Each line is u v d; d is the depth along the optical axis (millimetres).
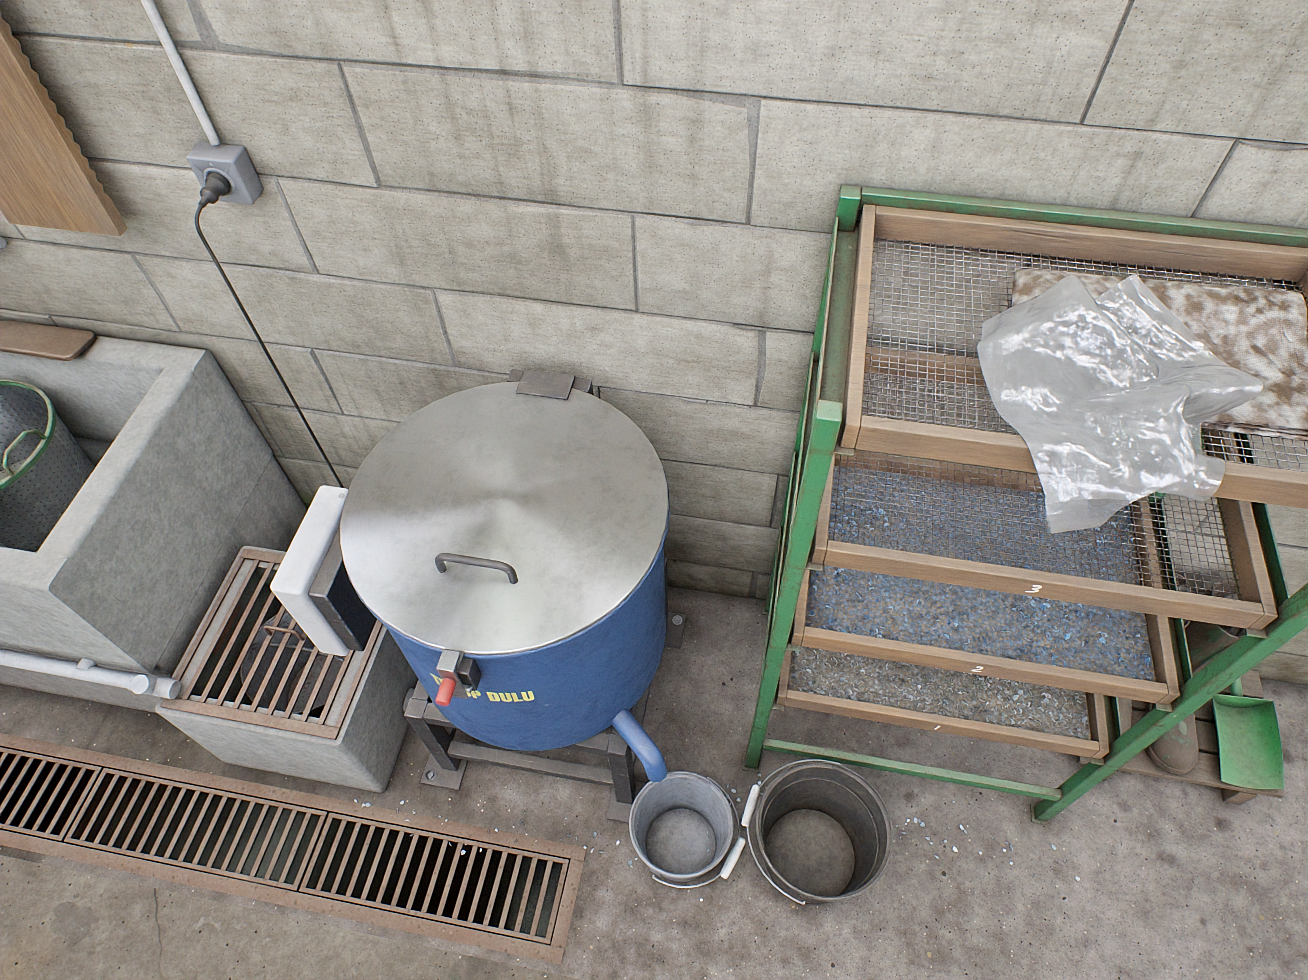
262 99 1334
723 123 1224
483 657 1332
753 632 2278
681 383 1685
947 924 1872
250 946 1871
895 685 1751
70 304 1842
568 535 1428
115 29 1284
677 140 1259
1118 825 1983
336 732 1787
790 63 1136
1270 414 1051
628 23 1133
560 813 2022
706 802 1939
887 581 1573
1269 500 993
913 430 1014
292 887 1937
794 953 1846
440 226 1475
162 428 1764
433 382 1828
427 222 1473
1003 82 1105
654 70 1178
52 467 1871
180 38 1276
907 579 1575
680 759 2089
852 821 1933
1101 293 1134
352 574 1406
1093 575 1571
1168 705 1442
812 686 1753
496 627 1344
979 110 1140
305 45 1245
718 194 1320
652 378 1689
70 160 1406
